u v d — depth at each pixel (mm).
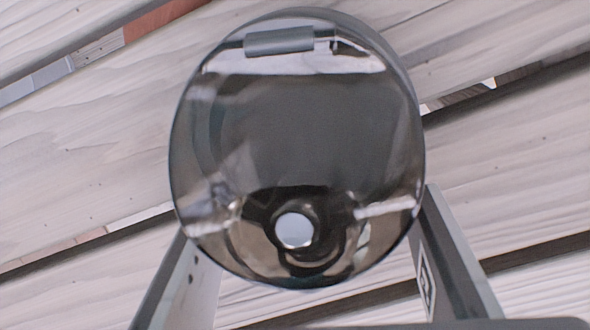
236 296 184
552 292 166
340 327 71
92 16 144
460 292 88
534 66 159
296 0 135
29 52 152
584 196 150
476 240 161
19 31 149
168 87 151
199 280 113
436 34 135
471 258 97
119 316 196
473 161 149
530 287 166
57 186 172
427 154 150
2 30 150
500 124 143
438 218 112
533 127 142
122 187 169
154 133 158
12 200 177
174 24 143
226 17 140
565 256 161
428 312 110
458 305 86
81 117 159
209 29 142
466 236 161
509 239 159
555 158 145
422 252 112
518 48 133
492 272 168
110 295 191
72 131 162
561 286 164
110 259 183
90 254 184
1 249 188
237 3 137
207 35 142
